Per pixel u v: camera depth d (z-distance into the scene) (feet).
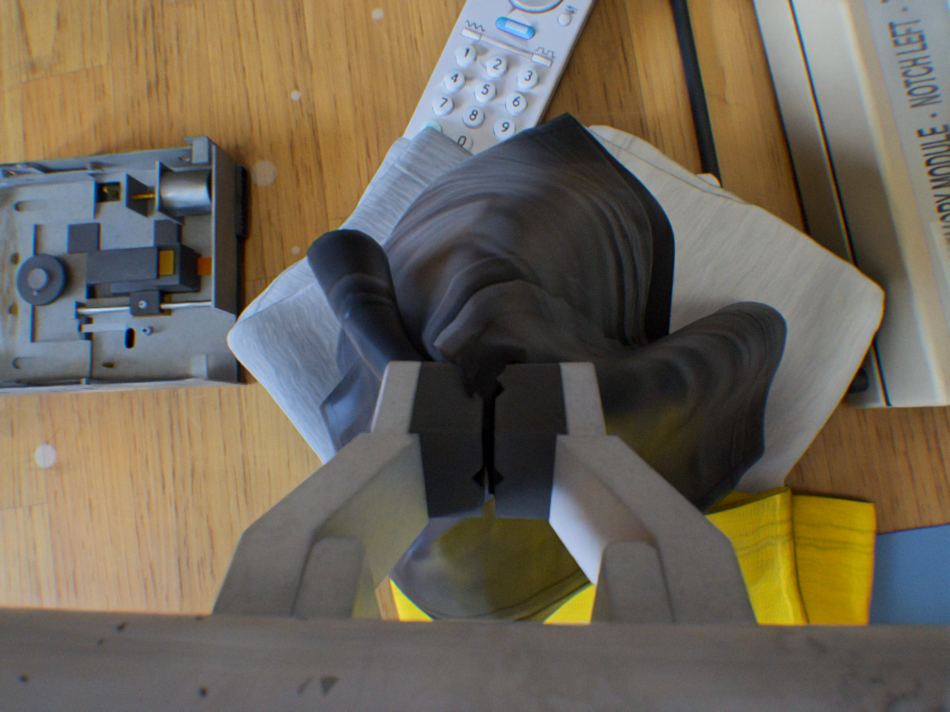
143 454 0.927
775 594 0.764
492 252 0.404
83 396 0.942
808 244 0.764
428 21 0.945
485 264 0.386
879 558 0.825
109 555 0.919
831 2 0.695
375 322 0.372
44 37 0.999
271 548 0.212
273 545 0.213
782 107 0.859
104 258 0.844
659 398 0.426
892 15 0.672
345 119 0.943
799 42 0.786
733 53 0.903
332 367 0.775
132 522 0.920
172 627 0.166
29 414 0.947
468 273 0.375
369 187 0.840
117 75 0.982
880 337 0.725
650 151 0.832
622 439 0.437
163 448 0.925
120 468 0.928
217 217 0.851
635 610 0.192
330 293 0.401
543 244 0.469
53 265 0.900
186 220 0.911
